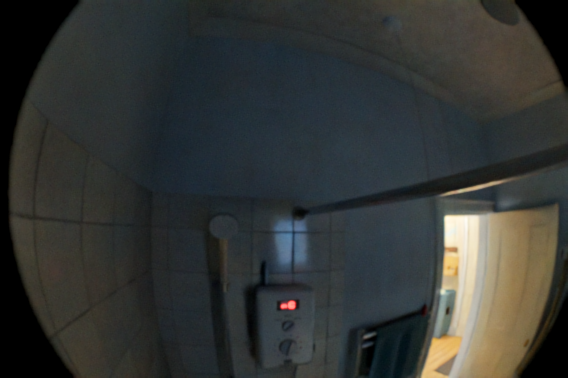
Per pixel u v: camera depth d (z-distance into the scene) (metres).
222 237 0.663
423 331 0.933
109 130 0.357
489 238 1.383
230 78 0.888
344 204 0.551
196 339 0.699
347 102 1.054
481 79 1.055
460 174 0.255
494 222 1.350
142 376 0.350
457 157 1.313
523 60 0.624
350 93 1.069
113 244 0.395
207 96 0.848
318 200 0.938
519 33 0.429
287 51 0.994
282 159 0.913
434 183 0.299
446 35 0.801
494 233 1.336
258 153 0.886
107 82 0.293
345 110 1.042
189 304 0.718
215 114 0.851
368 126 1.073
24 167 0.086
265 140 0.901
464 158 1.349
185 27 0.737
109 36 0.226
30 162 0.101
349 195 0.985
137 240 0.568
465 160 1.351
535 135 0.960
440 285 1.099
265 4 0.780
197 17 0.769
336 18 0.867
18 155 0.065
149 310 0.594
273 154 0.904
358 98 1.081
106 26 0.196
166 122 0.783
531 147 1.024
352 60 1.102
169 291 0.702
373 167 1.047
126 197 0.484
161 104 0.729
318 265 0.893
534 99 0.872
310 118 0.977
